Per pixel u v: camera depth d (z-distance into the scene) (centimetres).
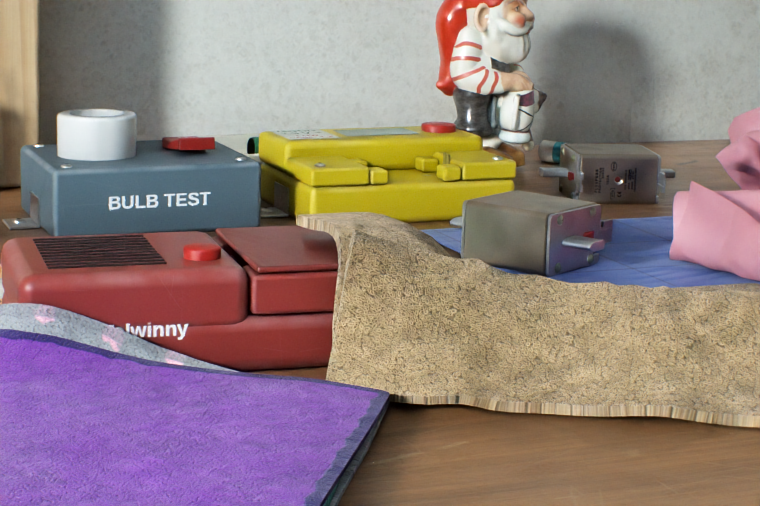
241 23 110.6
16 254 62.1
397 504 48.6
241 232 66.7
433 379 57.6
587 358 59.1
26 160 89.1
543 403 57.0
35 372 56.6
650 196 97.7
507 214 78.3
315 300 61.5
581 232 79.1
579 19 120.0
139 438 50.5
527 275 61.9
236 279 60.5
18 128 97.3
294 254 62.9
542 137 120.8
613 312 60.3
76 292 58.8
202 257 61.4
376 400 55.7
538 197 81.1
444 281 60.3
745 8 125.2
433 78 116.6
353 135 93.9
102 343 58.8
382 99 115.5
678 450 53.9
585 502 49.1
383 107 115.7
